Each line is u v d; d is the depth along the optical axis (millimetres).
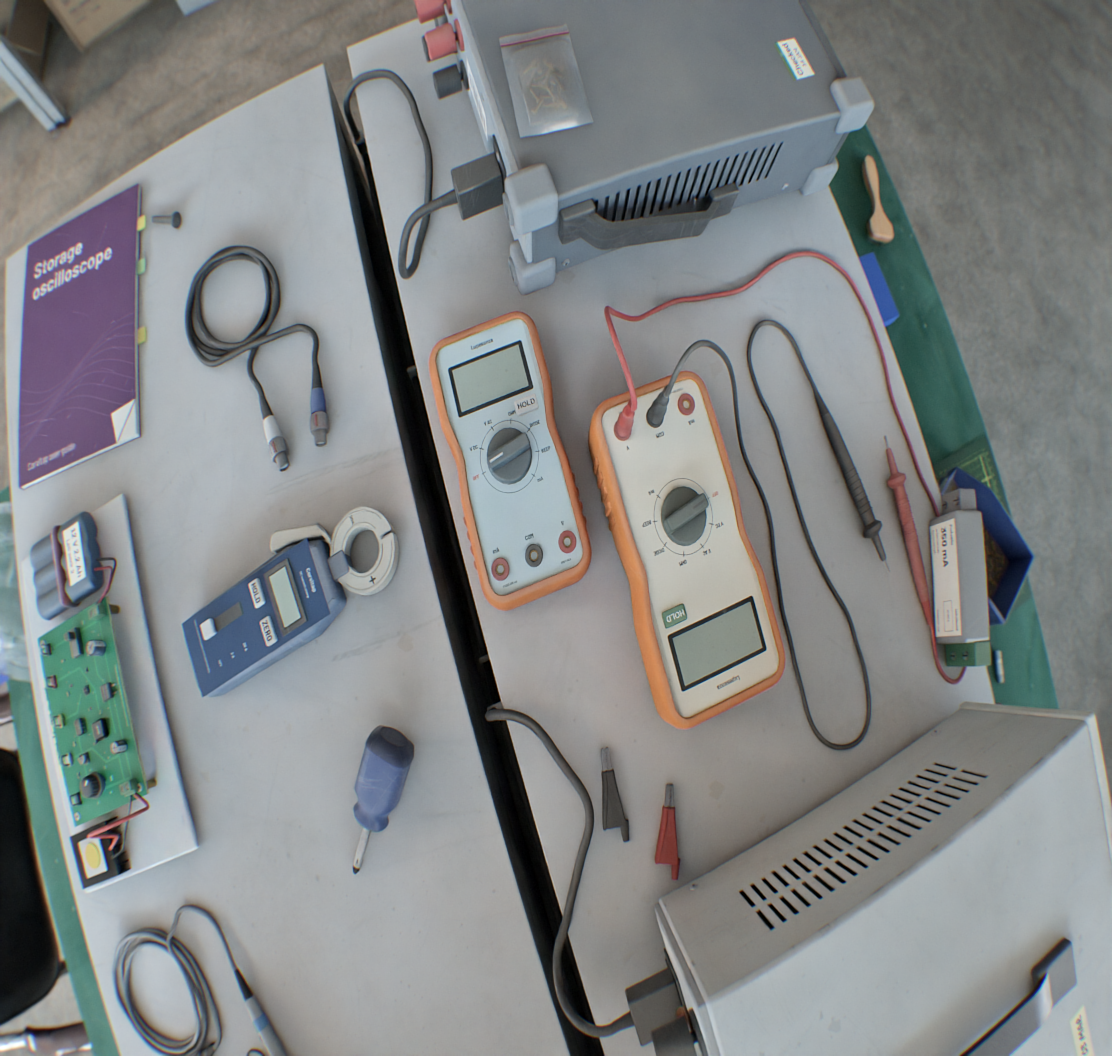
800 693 422
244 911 394
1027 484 1651
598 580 428
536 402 407
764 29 377
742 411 447
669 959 364
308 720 414
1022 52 1906
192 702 412
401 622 425
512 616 423
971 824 274
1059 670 1578
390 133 470
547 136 358
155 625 418
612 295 456
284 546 411
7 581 739
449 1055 386
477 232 459
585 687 419
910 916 267
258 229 462
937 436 811
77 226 453
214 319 450
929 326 834
